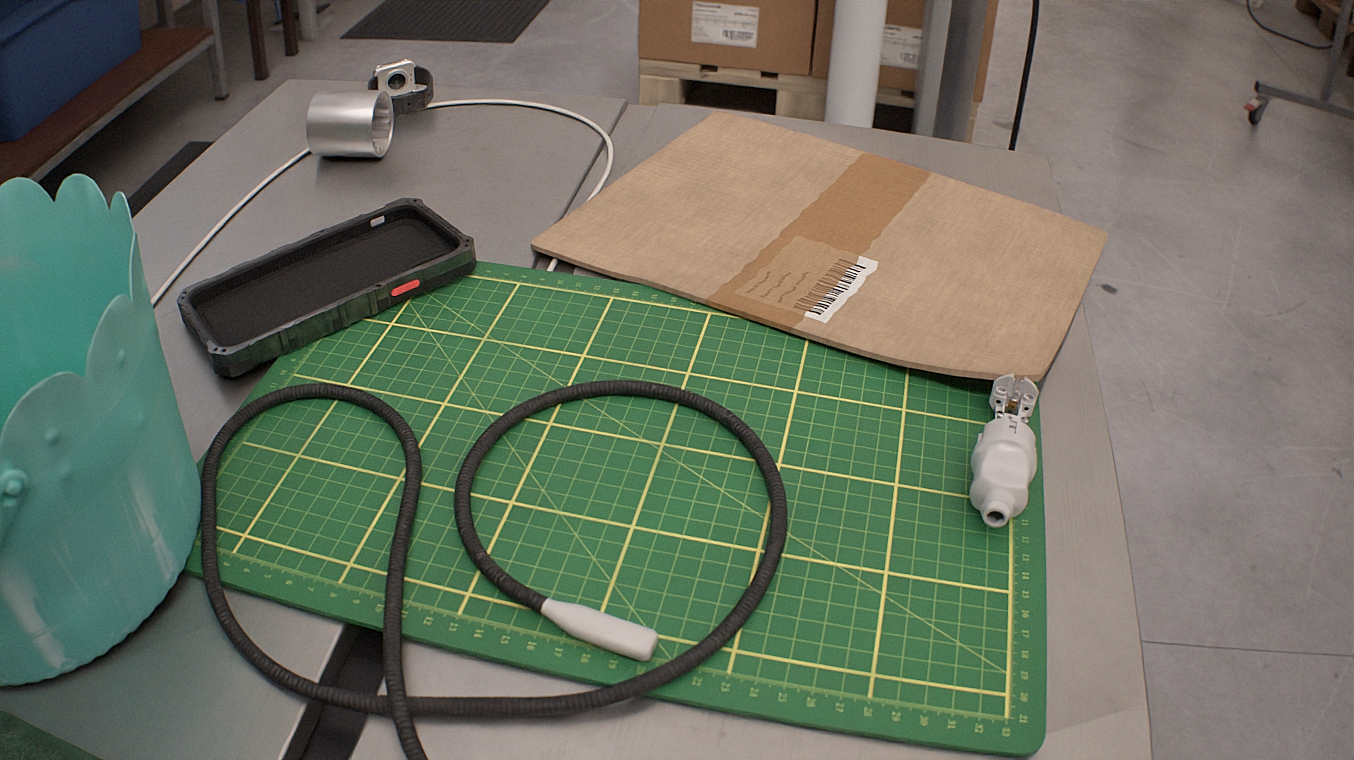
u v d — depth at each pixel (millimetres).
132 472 334
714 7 2300
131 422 329
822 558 406
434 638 368
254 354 478
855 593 393
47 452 288
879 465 449
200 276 550
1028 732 343
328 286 532
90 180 378
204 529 391
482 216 605
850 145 697
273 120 711
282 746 329
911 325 524
